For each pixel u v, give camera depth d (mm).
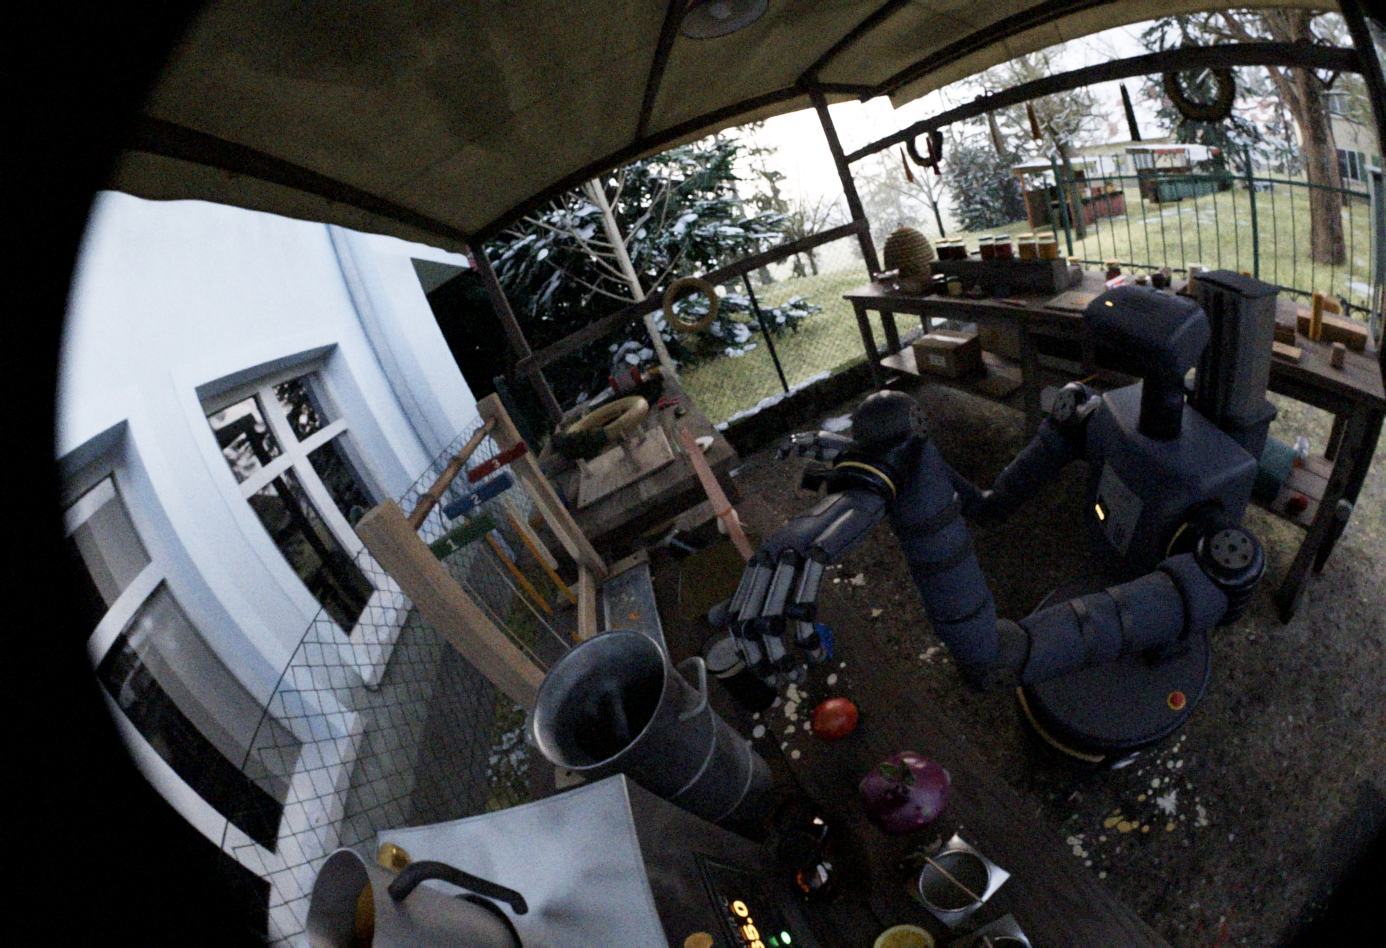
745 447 2904
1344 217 2941
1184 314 335
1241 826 286
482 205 1477
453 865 144
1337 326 450
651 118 1742
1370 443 393
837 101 2306
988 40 1345
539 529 1076
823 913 267
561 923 118
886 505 334
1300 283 1941
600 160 1864
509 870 149
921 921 230
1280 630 610
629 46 944
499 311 1926
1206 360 437
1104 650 348
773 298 8566
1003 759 833
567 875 151
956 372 2143
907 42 1596
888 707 491
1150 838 438
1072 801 642
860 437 382
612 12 708
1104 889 174
